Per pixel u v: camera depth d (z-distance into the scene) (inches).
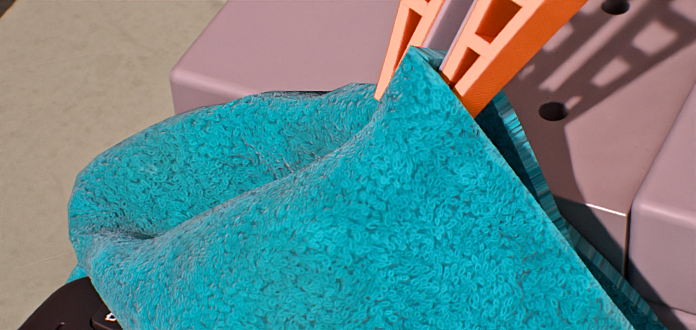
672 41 17.73
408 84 14.38
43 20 21.12
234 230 14.83
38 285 18.25
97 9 21.21
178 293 14.97
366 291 14.40
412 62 14.38
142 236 16.58
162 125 17.20
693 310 16.55
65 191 19.16
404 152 14.29
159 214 17.05
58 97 20.19
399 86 14.43
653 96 17.20
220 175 17.04
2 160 19.54
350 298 14.40
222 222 14.97
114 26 20.98
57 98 20.17
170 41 20.74
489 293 14.54
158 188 17.05
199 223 15.20
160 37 20.80
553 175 16.55
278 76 17.45
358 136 14.62
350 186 14.42
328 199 14.46
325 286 14.43
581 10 18.12
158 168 17.04
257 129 16.79
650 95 17.22
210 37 17.90
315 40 17.79
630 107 17.12
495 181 14.45
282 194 14.75
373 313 14.42
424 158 14.28
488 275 14.53
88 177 17.06
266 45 17.77
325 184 14.52
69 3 21.31
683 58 17.55
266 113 16.77
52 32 20.97
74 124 19.87
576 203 16.33
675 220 15.96
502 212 14.49
